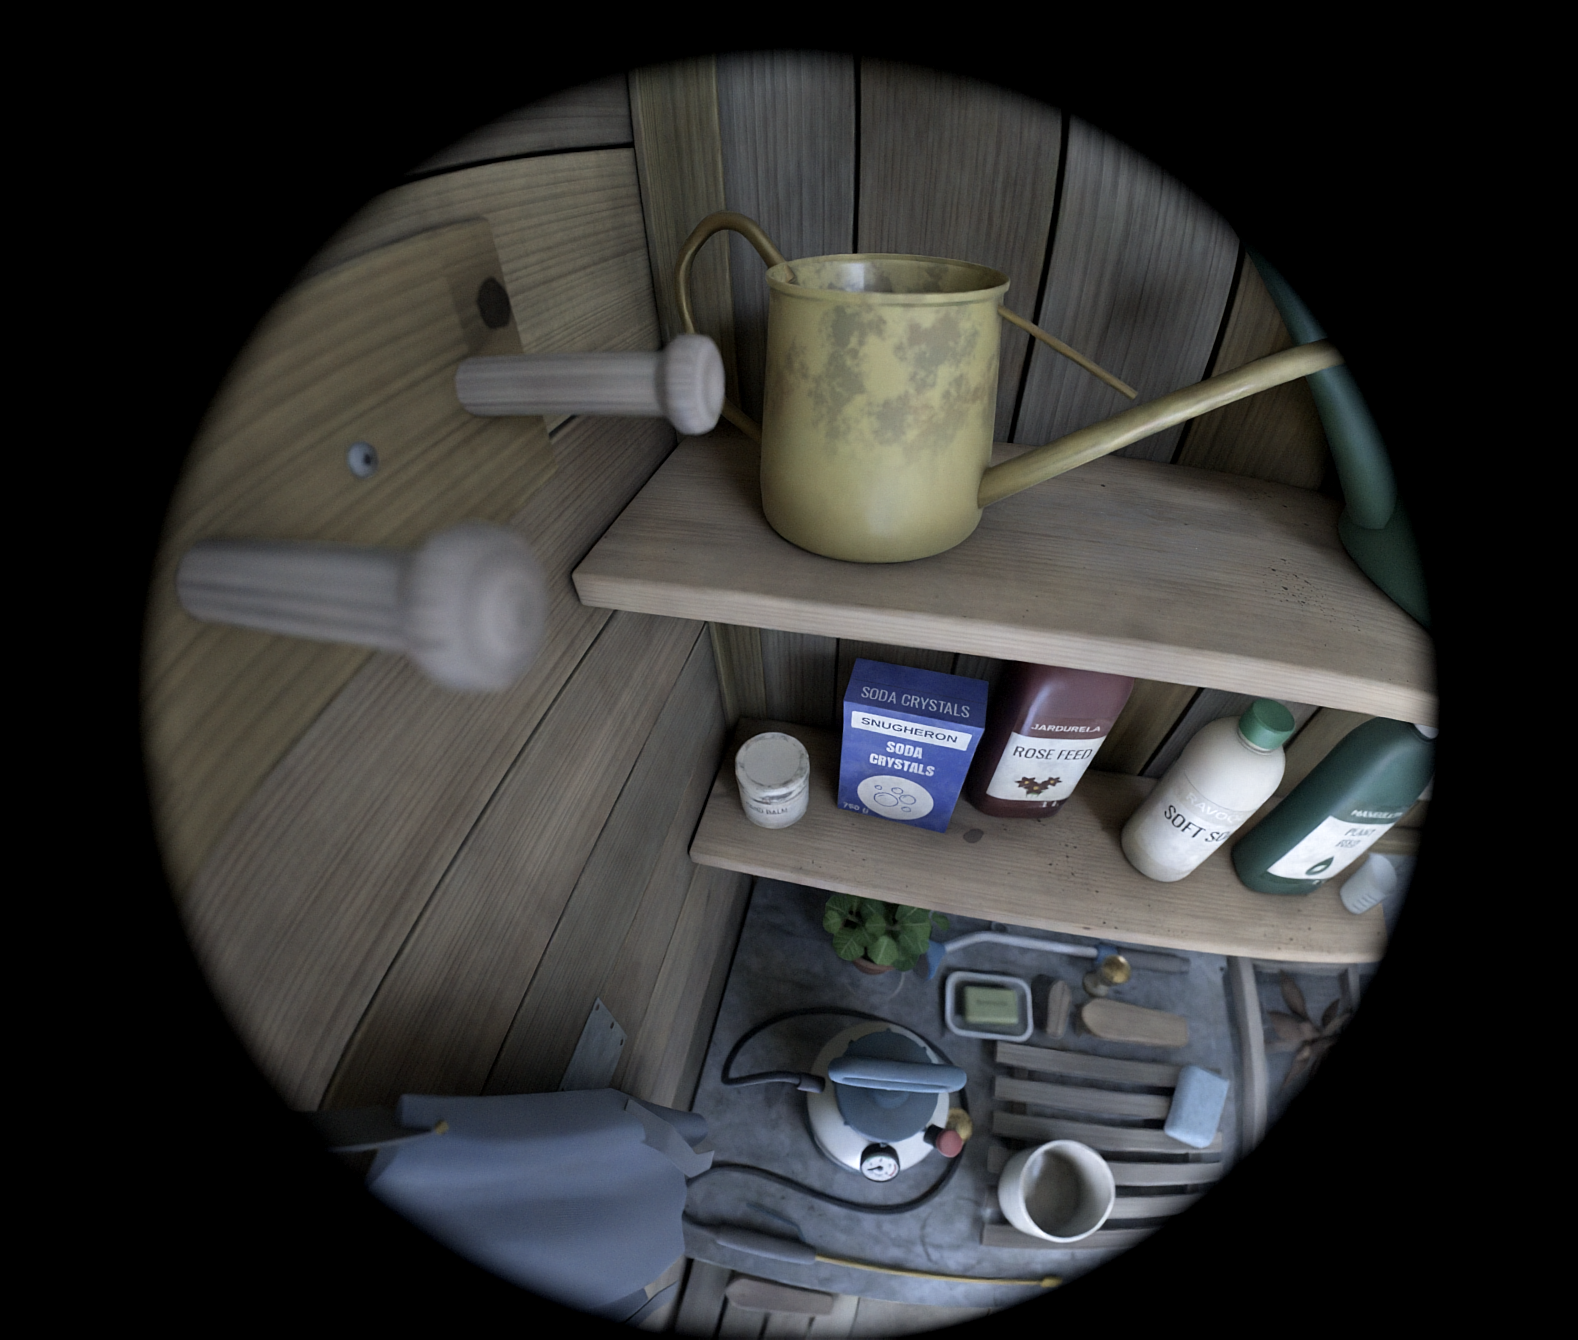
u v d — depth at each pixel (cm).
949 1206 64.0
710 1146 70.0
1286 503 33.1
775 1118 72.3
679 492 34.6
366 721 18.7
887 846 56.0
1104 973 76.0
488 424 19.0
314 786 16.8
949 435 24.4
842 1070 44.6
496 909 27.5
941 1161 67.8
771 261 25.7
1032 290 31.7
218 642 11.3
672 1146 31.7
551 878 32.5
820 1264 60.1
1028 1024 77.3
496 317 18.2
